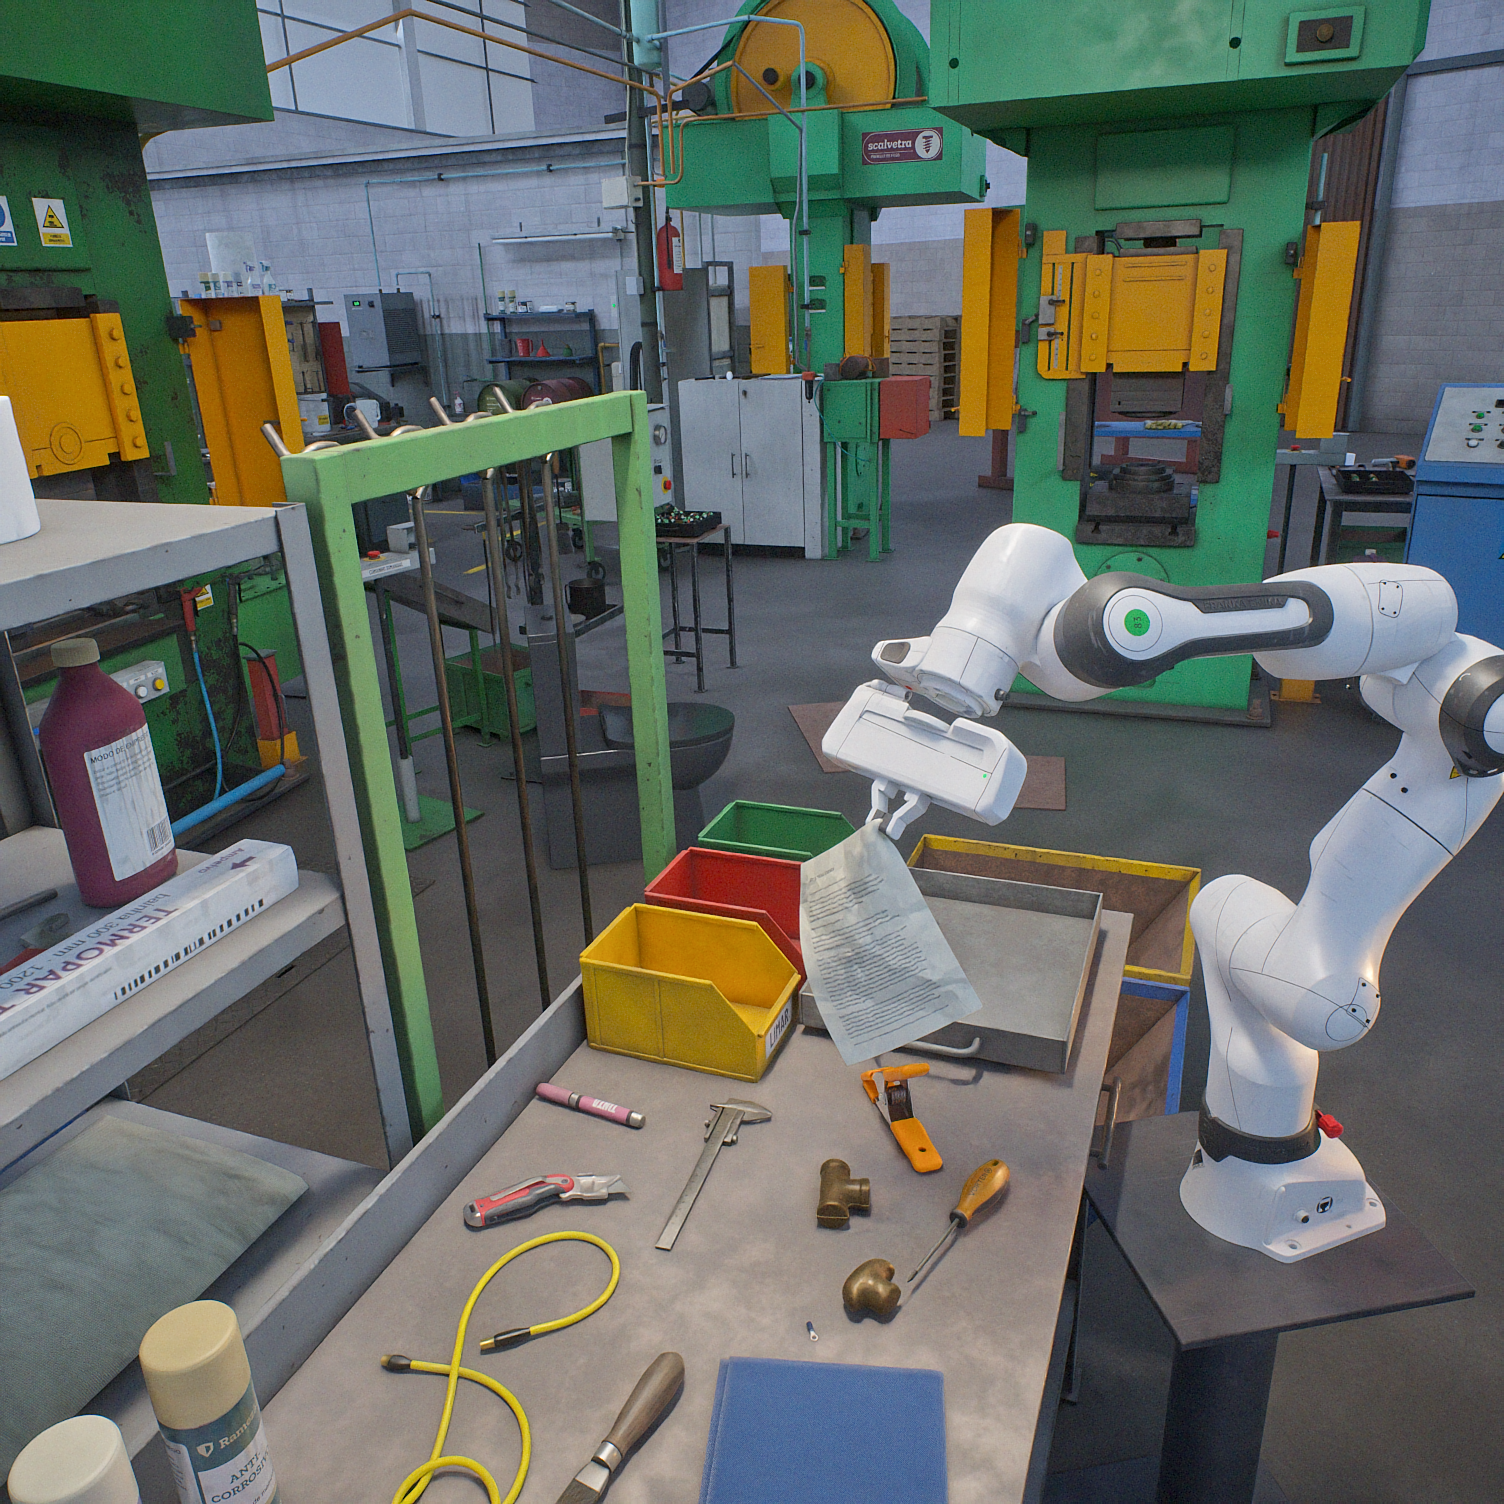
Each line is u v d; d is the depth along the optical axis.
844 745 1.146
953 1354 1.035
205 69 3.640
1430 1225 2.328
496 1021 3.102
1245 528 4.771
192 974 1.015
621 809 3.885
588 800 3.851
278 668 5.223
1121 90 3.709
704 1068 1.417
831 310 8.333
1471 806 1.203
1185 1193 1.420
